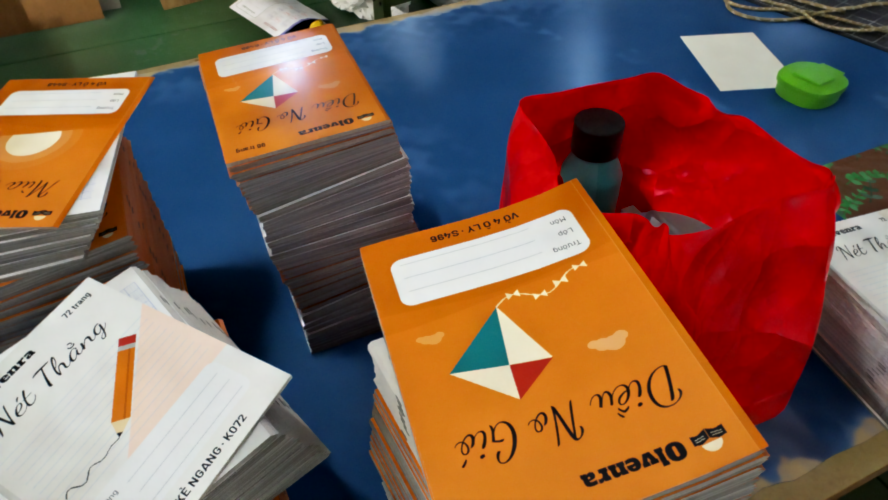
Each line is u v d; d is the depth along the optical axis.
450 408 0.390
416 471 0.546
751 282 0.607
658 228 0.608
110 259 0.648
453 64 1.429
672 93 0.746
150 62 3.031
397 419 0.563
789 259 0.614
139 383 0.524
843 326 0.808
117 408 0.513
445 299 0.451
